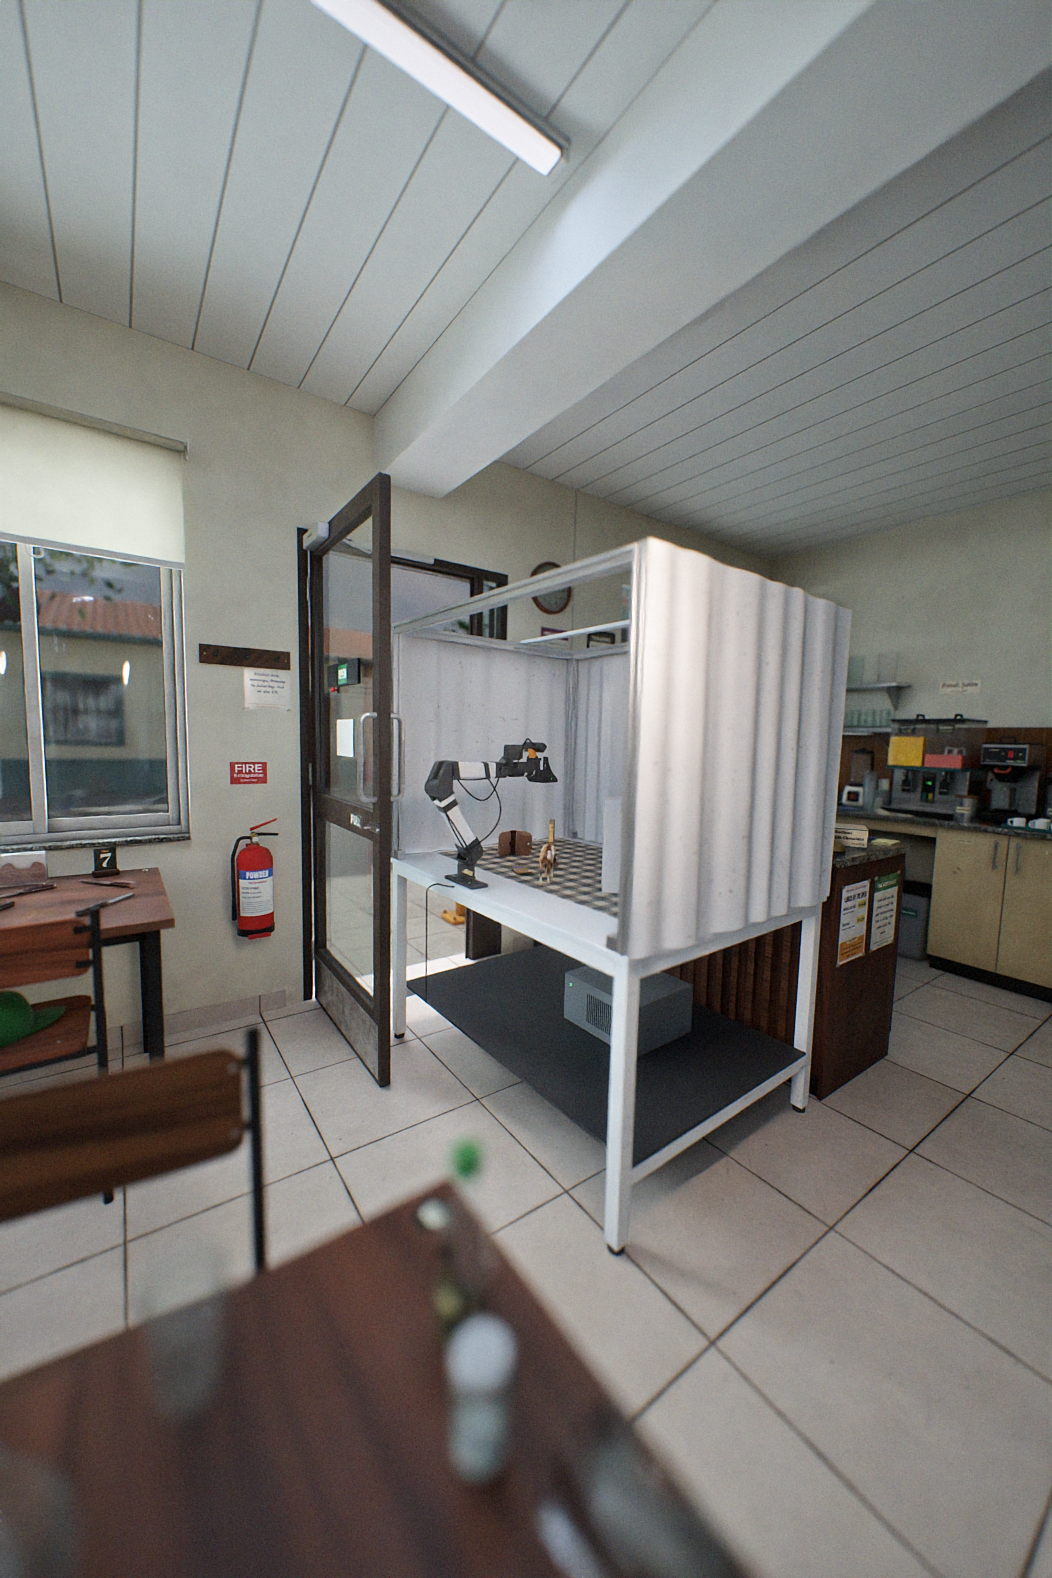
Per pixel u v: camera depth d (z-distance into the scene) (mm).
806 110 1118
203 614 2428
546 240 1662
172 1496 429
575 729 3006
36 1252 1444
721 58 1181
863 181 1256
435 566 3036
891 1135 1961
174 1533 409
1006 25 979
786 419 2708
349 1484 438
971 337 2137
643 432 2855
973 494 3454
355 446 2734
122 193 1648
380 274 1913
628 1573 361
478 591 3201
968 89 1076
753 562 4650
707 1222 1587
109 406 2187
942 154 1481
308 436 2609
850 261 1815
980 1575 922
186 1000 2517
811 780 1830
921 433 2798
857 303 1987
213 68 1330
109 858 2216
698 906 1511
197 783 2470
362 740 2008
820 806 1866
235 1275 1397
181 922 2480
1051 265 1810
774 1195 1687
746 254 1451
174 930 2467
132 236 1792
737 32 1150
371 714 2019
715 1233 1552
